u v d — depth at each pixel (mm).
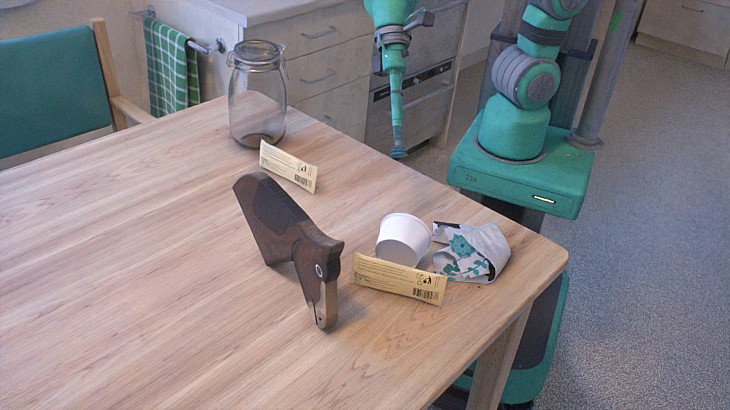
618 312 2156
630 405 1828
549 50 1323
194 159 1350
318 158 1393
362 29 2163
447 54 2692
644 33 4442
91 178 1260
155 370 877
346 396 865
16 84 1561
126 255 1074
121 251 1082
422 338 967
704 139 3331
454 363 930
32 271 1024
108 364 880
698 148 3238
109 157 1330
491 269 1115
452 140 3105
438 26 2545
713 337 2090
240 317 974
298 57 1982
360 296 1034
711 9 4103
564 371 1917
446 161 2927
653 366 1961
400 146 1110
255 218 1060
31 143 1637
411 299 1037
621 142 3228
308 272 941
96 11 2049
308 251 921
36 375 855
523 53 1349
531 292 1075
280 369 896
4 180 1231
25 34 1910
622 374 1924
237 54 1286
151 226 1146
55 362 876
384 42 1136
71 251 1072
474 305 1037
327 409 845
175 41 1865
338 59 2133
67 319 943
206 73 1965
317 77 2090
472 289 1070
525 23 1313
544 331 1688
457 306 1032
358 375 897
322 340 947
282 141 1444
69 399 828
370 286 1045
